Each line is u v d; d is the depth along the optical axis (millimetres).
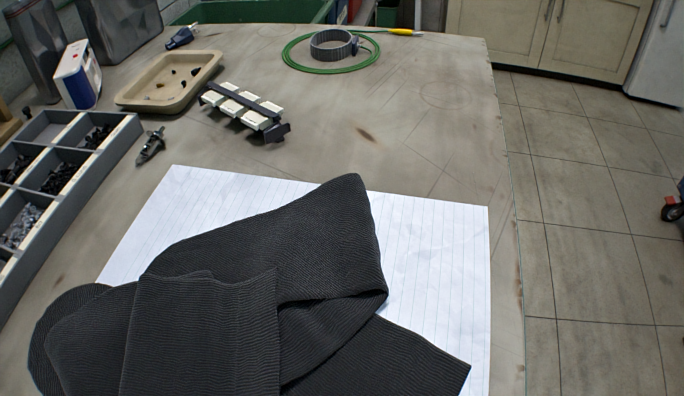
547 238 1280
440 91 430
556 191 1438
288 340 224
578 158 1570
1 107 420
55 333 216
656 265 1143
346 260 266
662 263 1145
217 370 215
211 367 214
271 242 274
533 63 1994
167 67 504
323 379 213
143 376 202
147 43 592
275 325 219
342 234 284
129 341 214
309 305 242
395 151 359
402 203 312
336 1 941
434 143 365
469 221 295
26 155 388
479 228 290
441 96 423
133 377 199
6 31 468
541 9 1763
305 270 252
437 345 227
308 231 280
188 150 376
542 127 1736
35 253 270
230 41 560
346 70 466
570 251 1232
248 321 233
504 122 1770
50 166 357
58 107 469
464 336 229
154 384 202
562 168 1530
